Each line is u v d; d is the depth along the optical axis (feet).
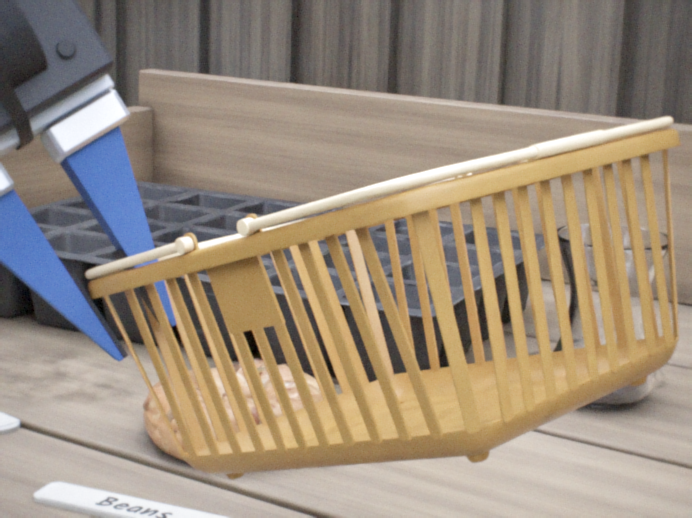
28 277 1.421
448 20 3.470
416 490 1.866
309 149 3.329
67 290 1.435
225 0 3.850
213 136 3.483
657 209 2.874
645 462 1.997
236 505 1.796
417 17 3.530
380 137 3.211
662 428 2.141
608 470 1.961
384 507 1.806
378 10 3.558
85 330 1.443
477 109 3.058
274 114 3.365
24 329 2.546
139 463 1.961
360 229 1.153
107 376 2.295
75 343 2.471
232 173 3.473
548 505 1.831
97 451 1.964
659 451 2.042
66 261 2.487
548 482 1.910
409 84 3.584
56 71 1.379
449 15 3.466
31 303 2.647
